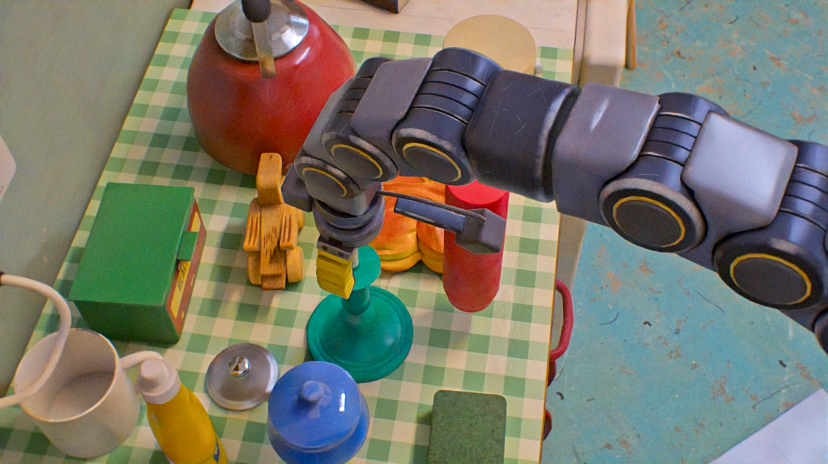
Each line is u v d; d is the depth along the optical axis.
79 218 0.985
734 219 0.391
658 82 2.261
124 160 1.025
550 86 0.434
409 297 0.925
